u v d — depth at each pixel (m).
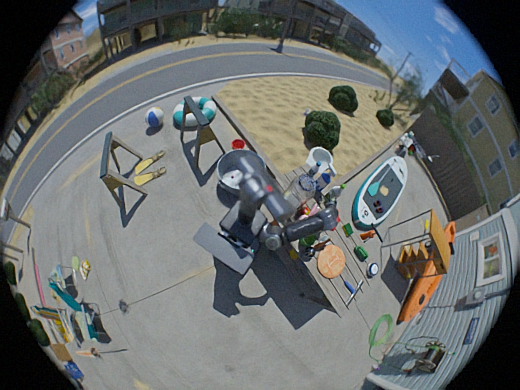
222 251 0.525
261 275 1.595
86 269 1.024
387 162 2.715
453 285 0.935
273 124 2.661
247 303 1.431
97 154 1.814
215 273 1.523
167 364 0.830
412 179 3.012
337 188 1.041
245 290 1.494
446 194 3.023
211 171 2.044
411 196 2.684
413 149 3.502
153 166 1.928
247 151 1.950
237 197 1.947
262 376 0.973
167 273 1.408
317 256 0.990
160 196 1.770
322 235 1.063
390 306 1.520
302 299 1.524
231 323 1.296
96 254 1.211
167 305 1.241
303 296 1.438
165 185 1.845
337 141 2.331
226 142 2.301
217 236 0.544
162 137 2.174
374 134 3.399
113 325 0.852
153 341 0.957
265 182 0.388
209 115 2.321
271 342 1.239
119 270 1.247
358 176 2.497
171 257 1.497
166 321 1.144
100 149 1.869
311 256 0.921
